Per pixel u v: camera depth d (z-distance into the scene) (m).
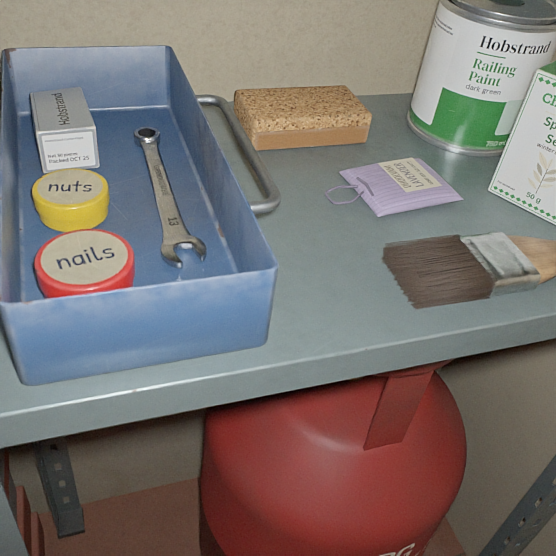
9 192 0.366
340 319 0.365
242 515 0.638
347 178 0.483
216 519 0.714
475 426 0.929
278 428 0.614
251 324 0.324
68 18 0.498
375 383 0.643
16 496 0.851
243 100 0.515
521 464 0.836
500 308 0.388
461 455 0.663
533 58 0.486
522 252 0.410
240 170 0.483
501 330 0.382
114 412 0.317
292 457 0.602
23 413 0.295
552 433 0.770
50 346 0.289
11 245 0.338
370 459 0.594
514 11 0.480
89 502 1.005
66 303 0.274
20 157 0.459
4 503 0.336
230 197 0.377
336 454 0.593
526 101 0.443
